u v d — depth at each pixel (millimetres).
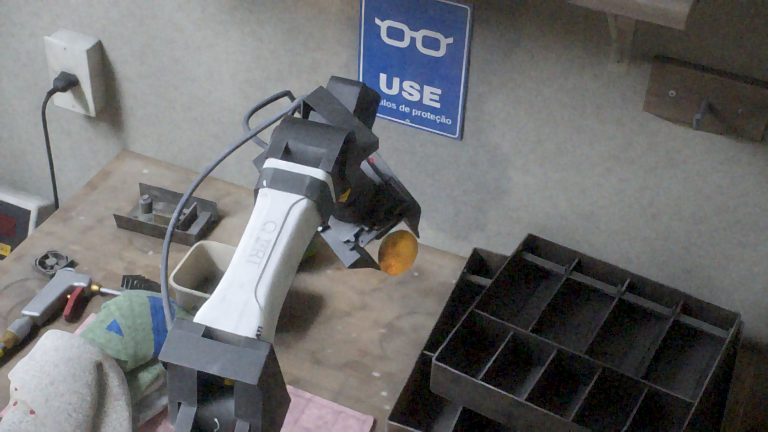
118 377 1370
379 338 1538
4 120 1931
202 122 1743
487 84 1493
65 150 1909
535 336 1404
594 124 1460
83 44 1721
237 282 1035
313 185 1084
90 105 1767
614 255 1561
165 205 1689
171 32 1669
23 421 1381
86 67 1725
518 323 1483
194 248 1558
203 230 1683
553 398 1390
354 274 1633
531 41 1431
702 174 1435
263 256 1048
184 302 1517
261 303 1024
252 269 1041
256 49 1621
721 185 1433
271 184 1087
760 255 1465
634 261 1553
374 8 1497
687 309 1476
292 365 1496
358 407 1445
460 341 1435
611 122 1448
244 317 1015
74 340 1414
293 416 1424
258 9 1580
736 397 1479
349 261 1289
